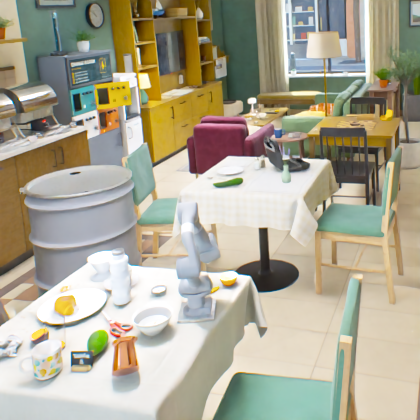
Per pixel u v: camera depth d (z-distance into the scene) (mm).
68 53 5795
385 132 4998
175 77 8101
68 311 2238
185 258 1874
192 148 5814
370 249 4407
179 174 6624
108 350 2021
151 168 4286
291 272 4072
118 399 1775
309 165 3955
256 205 3520
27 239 4501
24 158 4451
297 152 6530
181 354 1966
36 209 3391
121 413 1743
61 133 4893
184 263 1855
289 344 3266
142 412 1725
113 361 1844
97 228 3442
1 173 4242
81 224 3398
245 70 9836
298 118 6465
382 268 4097
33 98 4800
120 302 2299
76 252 3421
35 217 3441
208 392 2069
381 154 7023
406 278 3943
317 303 3674
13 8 5263
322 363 3090
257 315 2446
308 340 3294
